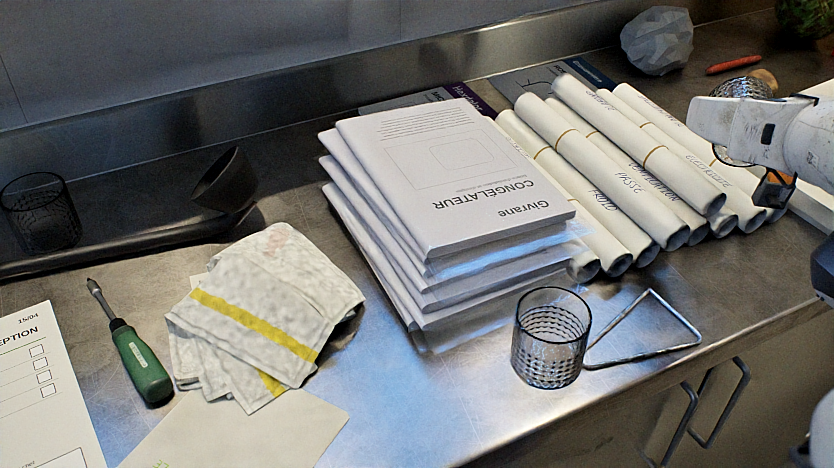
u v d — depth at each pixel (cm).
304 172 109.6
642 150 103.0
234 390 77.3
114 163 108.8
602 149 108.5
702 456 121.5
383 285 90.0
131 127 106.5
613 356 83.4
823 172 62.8
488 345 84.5
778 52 141.8
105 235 98.2
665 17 131.1
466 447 74.2
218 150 113.7
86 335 84.8
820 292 68.0
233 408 77.3
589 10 133.5
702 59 138.9
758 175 106.4
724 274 93.9
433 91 126.6
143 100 106.0
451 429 75.8
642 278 93.2
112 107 104.5
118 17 97.6
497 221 85.2
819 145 63.3
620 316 87.4
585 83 130.2
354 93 121.1
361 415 77.0
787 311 89.1
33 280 91.5
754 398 114.8
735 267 94.9
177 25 102.1
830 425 33.8
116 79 102.9
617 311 88.7
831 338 114.2
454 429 75.8
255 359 78.5
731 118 75.8
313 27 112.2
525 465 88.7
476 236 82.9
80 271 92.9
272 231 90.1
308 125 119.4
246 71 111.6
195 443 74.0
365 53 117.7
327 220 101.2
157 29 101.2
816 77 134.4
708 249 97.5
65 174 106.2
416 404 78.1
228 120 113.3
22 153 101.2
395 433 75.3
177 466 71.9
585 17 134.2
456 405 78.1
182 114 109.0
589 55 139.3
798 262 95.8
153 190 105.9
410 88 125.9
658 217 90.9
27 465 71.7
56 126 101.1
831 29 139.9
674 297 90.6
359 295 87.8
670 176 98.9
